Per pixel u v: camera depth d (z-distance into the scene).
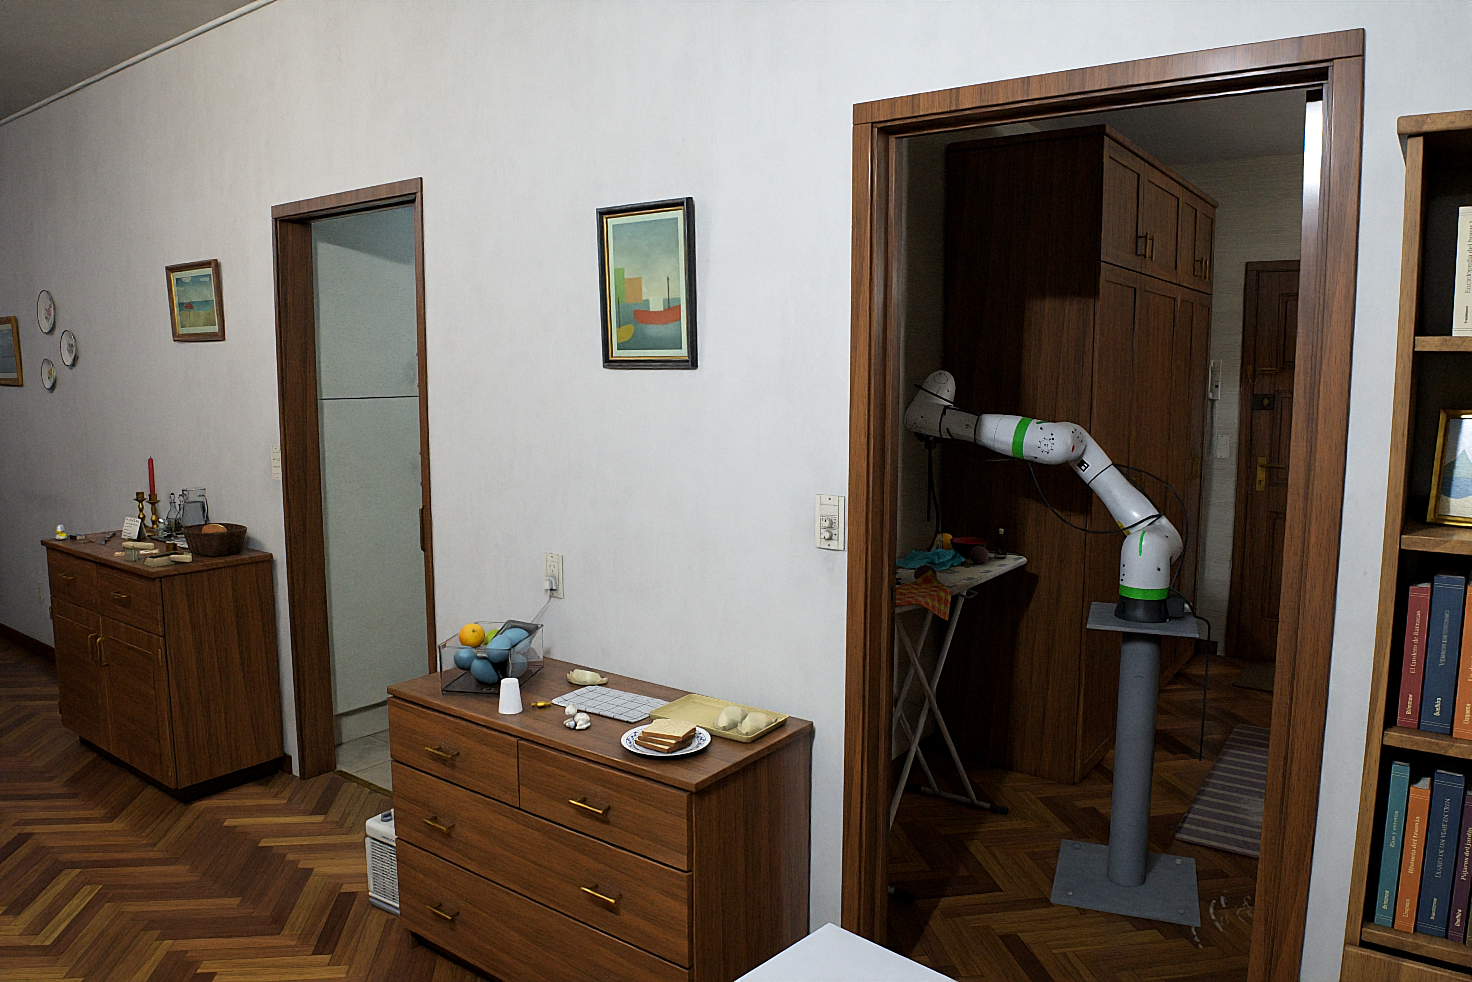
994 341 3.705
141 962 2.510
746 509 2.388
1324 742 1.703
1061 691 3.674
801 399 2.270
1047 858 3.125
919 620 3.852
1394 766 1.391
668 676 2.582
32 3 3.345
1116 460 3.784
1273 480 5.128
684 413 2.472
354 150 3.170
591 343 2.633
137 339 4.202
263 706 3.660
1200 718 4.374
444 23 2.865
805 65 2.184
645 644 2.618
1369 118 1.579
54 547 3.803
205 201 3.759
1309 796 1.712
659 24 2.408
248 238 3.594
